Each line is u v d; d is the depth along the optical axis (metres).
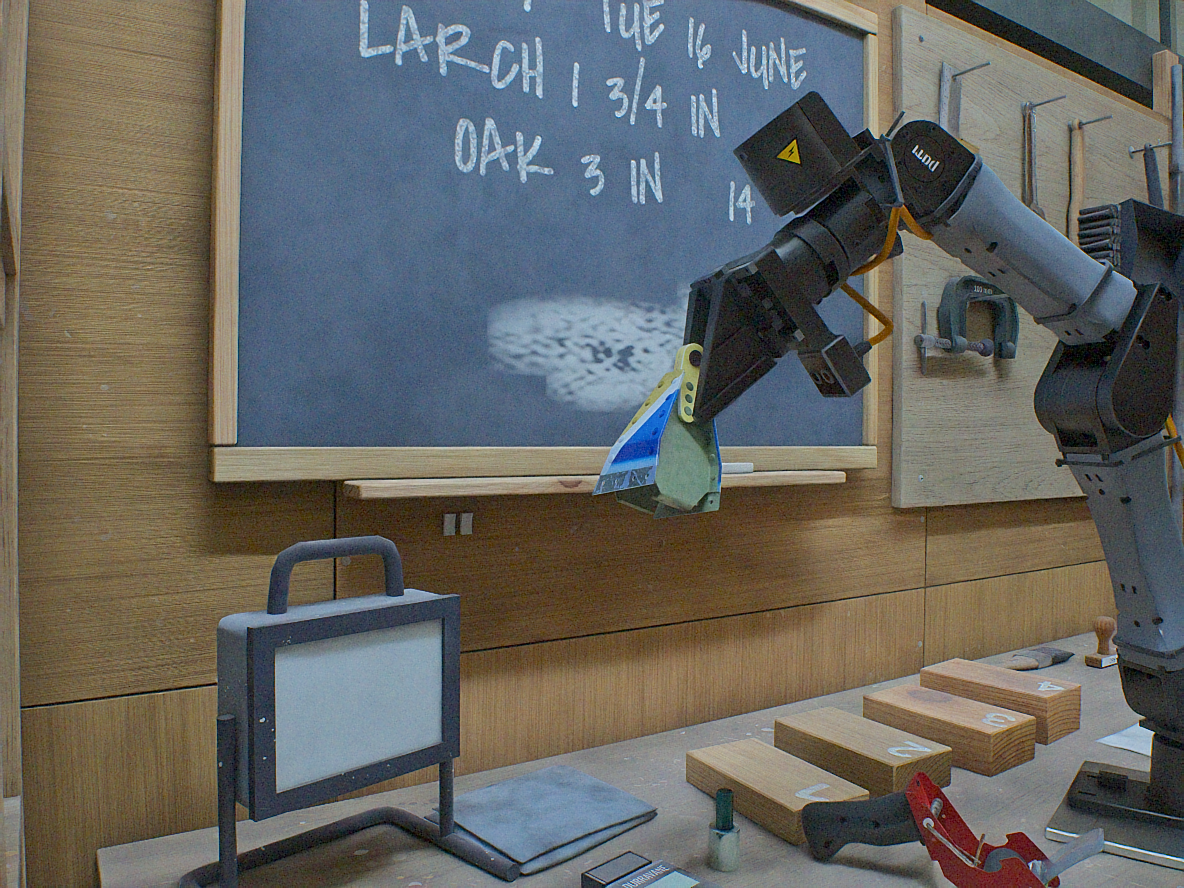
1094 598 1.526
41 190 0.669
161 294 0.718
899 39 1.203
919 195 0.647
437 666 0.675
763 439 1.062
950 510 1.293
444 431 0.838
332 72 0.775
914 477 1.218
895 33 1.209
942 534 1.283
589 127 0.923
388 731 0.642
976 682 1.013
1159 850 0.677
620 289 0.946
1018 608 1.395
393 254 0.809
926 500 1.233
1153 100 1.724
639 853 0.704
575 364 0.916
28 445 0.667
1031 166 1.349
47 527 0.675
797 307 0.596
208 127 0.736
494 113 0.863
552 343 0.902
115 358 0.700
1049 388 0.729
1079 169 1.418
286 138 0.754
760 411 1.059
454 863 0.683
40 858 0.672
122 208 0.701
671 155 0.982
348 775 0.612
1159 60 1.712
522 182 0.881
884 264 1.206
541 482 0.837
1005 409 1.337
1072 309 0.684
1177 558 0.701
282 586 0.606
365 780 0.622
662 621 1.004
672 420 0.611
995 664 1.295
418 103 0.820
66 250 0.680
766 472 1.032
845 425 1.141
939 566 1.280
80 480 0.687
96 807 0.694
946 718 0.904
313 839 0.701
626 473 0.601
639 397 0.960
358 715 0.623
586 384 0.924
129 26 0.700
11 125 0.616
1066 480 1.436
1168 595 0.700
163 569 0.721
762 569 1.087
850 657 1.178
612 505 0.965
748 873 0.671
